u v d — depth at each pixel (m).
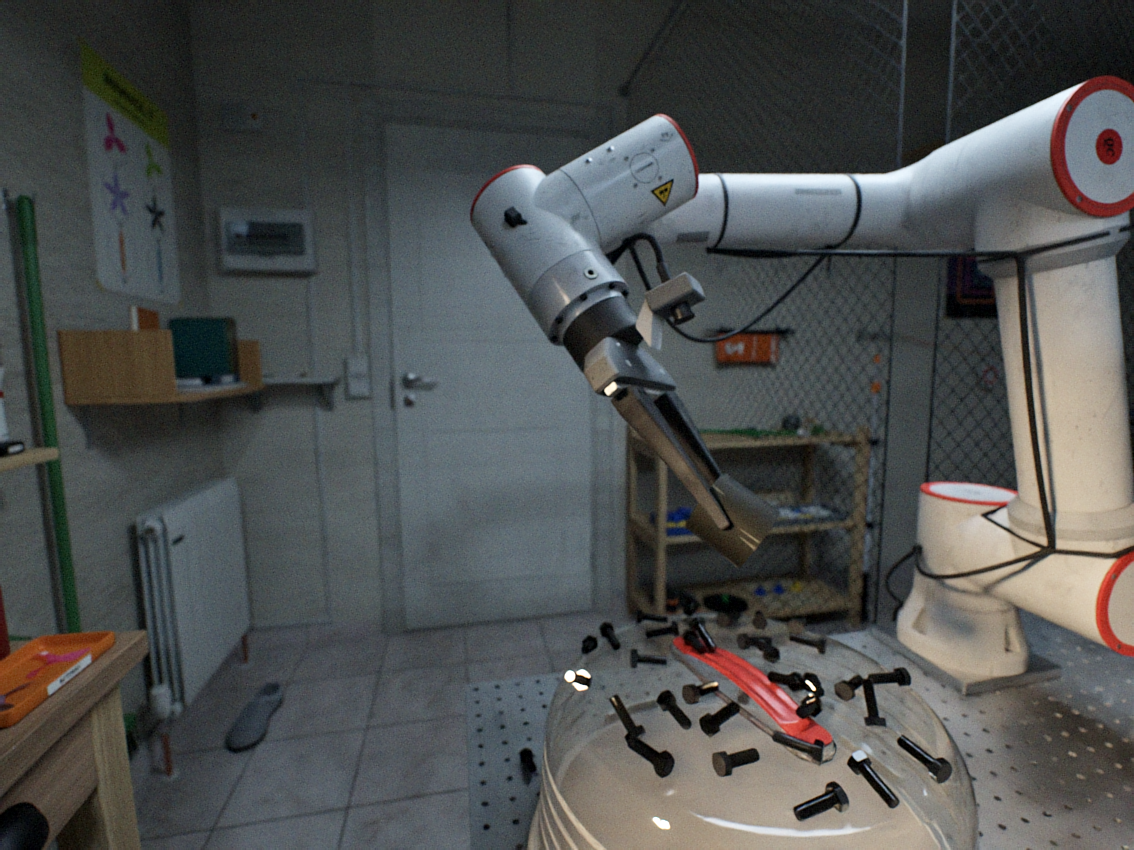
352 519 2.142
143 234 1.535
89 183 1.308
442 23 2.019
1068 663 0.705
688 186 0.469
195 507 1.575
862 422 2.594
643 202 0.458
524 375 2.226
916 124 2.487
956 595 0.676
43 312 1.087
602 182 0.444
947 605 0.684
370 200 2.022
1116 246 0.473
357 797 1.374
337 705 1.750
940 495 0.688
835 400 2.549
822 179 0.594
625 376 0.376
